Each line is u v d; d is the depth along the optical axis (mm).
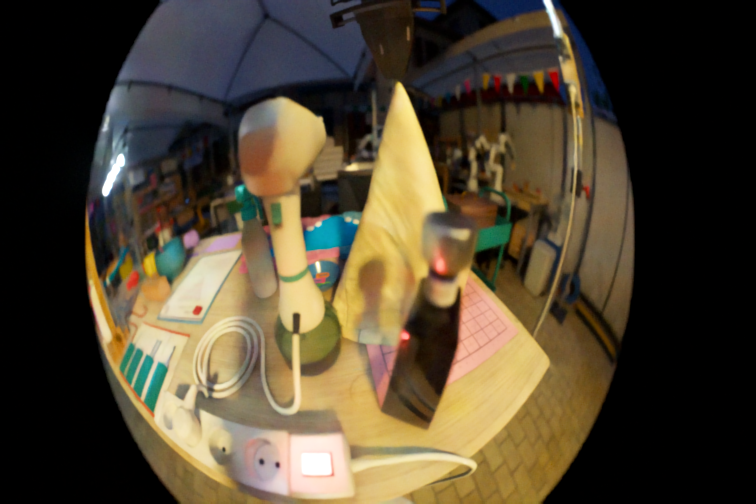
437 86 2786
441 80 2491
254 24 995
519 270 1404
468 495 241
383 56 167
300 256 181
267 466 84
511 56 950
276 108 113
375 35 148
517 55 854
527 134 1405
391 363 213
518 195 1311
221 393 145
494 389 145
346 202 1321
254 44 1292
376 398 177
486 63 1415
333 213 2746
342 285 274
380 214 231
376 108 4689
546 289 1123
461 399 153
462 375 177
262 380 177
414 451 117
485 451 392
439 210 119
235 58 1279
